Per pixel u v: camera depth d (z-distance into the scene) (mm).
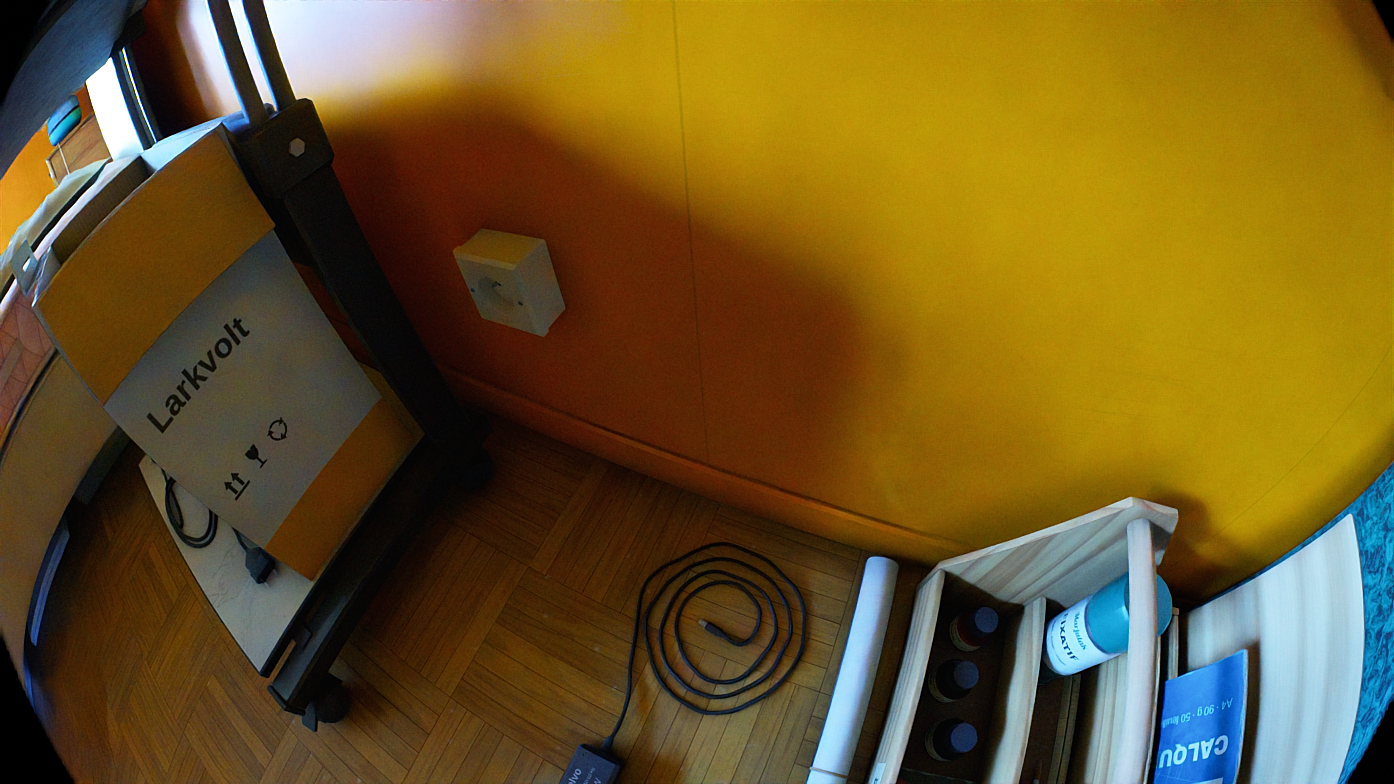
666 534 578
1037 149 205
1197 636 321
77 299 154
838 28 206
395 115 359
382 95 346
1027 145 206
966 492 414
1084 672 410
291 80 371
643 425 557
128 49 305
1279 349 188
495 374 628
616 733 416
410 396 471
